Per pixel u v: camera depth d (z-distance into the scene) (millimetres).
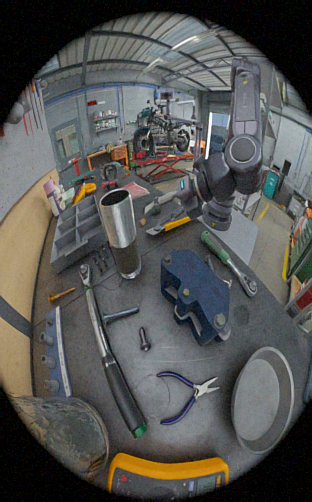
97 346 180
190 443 89
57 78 1063
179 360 171
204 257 303
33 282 242
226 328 165
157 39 990
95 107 2442
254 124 93
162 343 190
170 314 221
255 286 224
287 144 1987
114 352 177
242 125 107
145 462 66
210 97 3529
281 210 2769
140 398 136
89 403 119
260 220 2164
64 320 200
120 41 888
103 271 282
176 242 338
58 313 203
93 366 158
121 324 209
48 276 267
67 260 280
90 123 2665
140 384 149
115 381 131
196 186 173
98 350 176
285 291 1095
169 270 183
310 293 589
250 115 95
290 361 118
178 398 135
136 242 233
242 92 96
